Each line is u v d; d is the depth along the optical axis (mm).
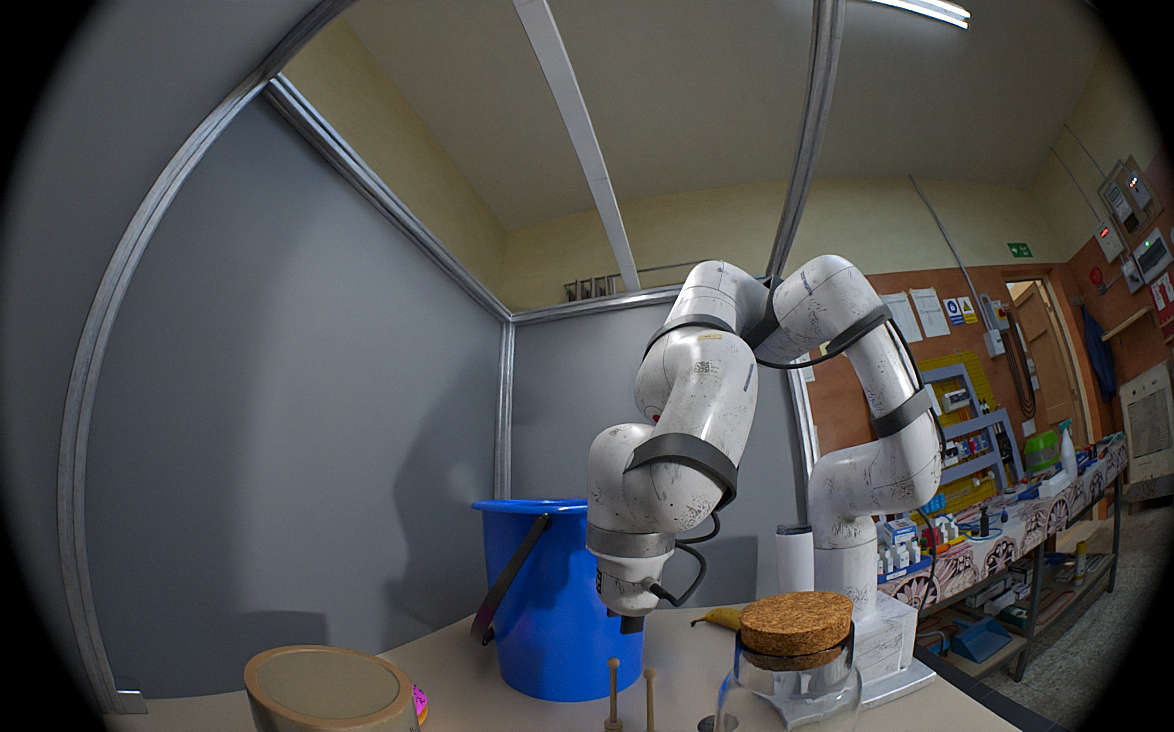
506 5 942
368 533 407
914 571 576
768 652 123
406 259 580
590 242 2133
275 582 237
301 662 129
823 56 261
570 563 351
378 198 479
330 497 359
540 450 819
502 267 2278
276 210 305
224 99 168
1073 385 927
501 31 1062
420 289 617
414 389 574
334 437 389
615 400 814
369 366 475
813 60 283
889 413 222
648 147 1752
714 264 354
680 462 213
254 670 88
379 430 477
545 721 246
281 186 307
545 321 942
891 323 233
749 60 1172
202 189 190
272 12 86
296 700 86
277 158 291
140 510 104
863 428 1320
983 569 449
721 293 330
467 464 697
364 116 1053
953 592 474
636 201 2153
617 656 328
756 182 1950
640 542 239
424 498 547
